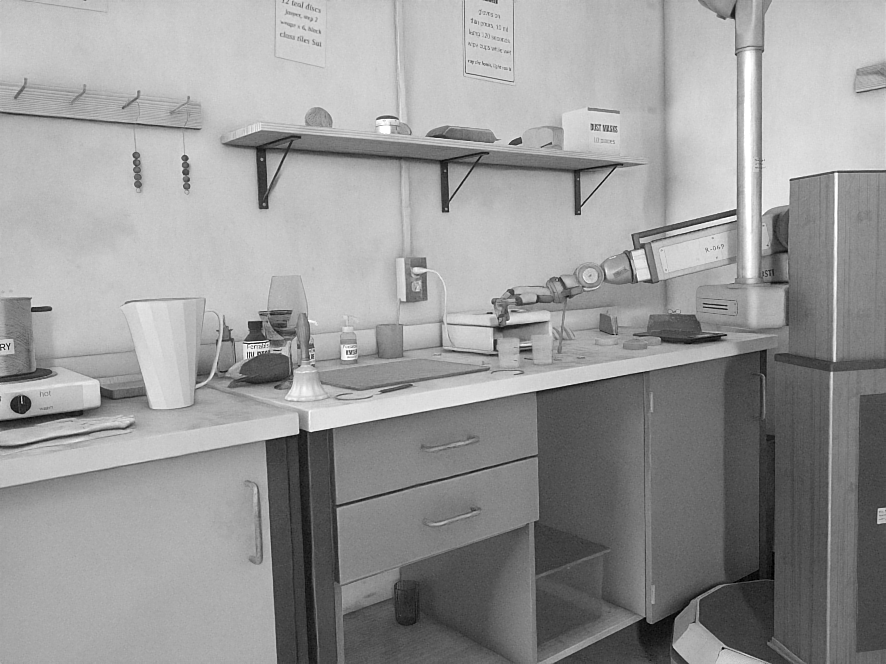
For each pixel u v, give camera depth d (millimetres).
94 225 1669
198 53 1792
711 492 2160
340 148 1962
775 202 2595
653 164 2873
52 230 1618
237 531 1280
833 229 1532
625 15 2733
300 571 1527
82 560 1130
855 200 1531
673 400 2027
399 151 2047
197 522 1236
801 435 1624
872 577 1580
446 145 1982
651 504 1988
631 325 2838
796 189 1639
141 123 1702
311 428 1322
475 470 1620
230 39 1838
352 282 2082
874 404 1549
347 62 2040
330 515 1389
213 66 1815
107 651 1159
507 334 2242
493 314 2012
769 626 1850
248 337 1727
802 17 2476
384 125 1962
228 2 1831
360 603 2148
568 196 2594
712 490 2163
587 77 2625
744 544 2283
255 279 1907
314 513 1368
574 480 2185
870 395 1545
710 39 2733
